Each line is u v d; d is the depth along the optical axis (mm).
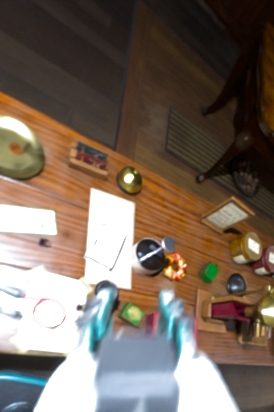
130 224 724
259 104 1441
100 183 675
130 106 1754
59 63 1474
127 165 725
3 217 538
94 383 71
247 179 2443
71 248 625
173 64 2009
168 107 1960
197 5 2220
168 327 177
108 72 1665
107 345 90
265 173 2737
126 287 711
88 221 652
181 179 2010
